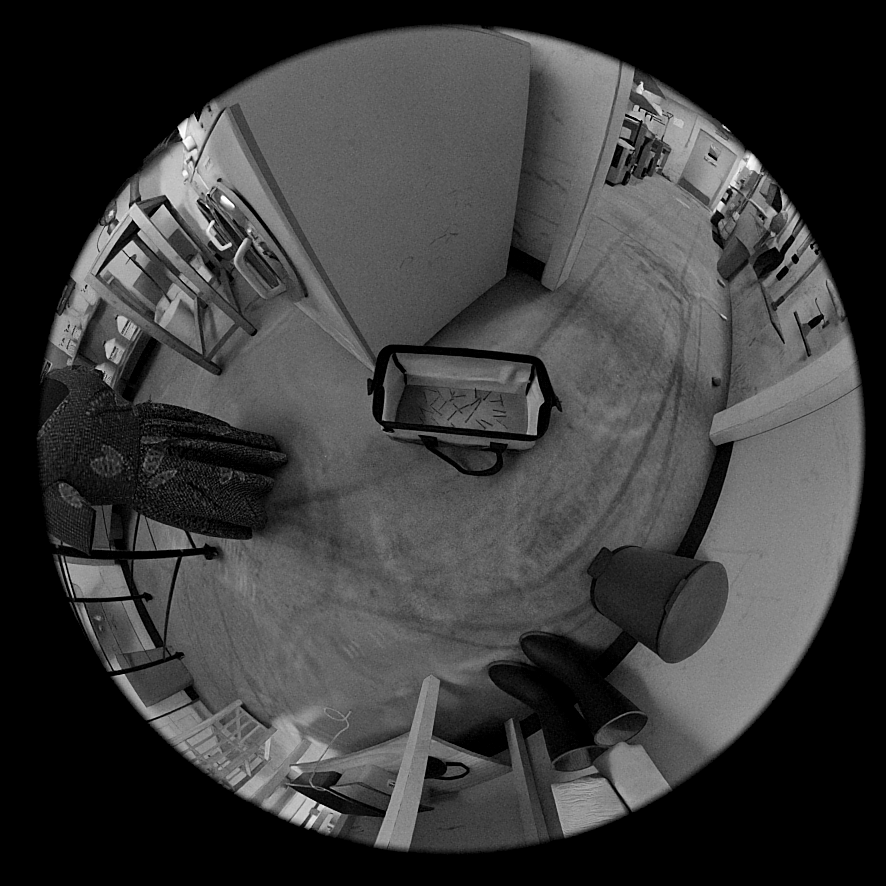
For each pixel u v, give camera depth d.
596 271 0.898
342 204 0.262
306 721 0.491
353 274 0.400
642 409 0.741
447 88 0.120
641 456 0.704
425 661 0.593
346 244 0.334
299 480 0.742
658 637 0.282
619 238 0.980
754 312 0.579
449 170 0.322
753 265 0.445
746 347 0.645
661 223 1.089
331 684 0.563
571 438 0.732
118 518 0.697
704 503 0.614
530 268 0.854
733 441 0.588
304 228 0.252
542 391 0.582
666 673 0.284
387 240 0.391
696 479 0.667
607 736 0.210
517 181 0.454
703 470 0.671
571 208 0.500
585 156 0.305
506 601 0.633
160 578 0.639
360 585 0.660
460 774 0.269
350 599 0.650
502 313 0.846
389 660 0.595
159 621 0.553
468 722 0.513
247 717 0.440
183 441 0.371
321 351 0.850
